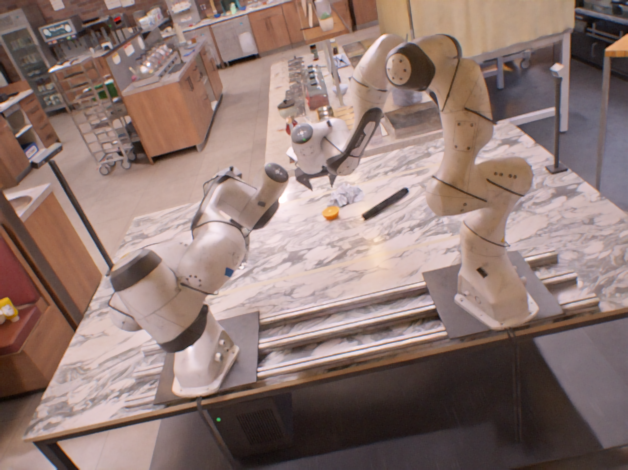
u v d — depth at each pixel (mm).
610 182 3267
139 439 2461
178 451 2057
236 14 9257
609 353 2189
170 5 9378
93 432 1408
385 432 1885
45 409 1473
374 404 2004
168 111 5635
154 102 5574
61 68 5372
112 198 5367
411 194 1985
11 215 2854
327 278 1660
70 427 1385
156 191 5209
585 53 5004
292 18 9354
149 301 897
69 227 3464
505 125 2296
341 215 1987
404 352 1303
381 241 1761
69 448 2529
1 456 2603
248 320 1522
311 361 1320
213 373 1332
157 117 5666
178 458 2028
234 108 7159
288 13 9305
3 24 9224
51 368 2918
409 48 1082
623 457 1811
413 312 1377
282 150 2763
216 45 9550
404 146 2472
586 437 1675
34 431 1408
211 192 1152
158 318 906
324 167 1552
